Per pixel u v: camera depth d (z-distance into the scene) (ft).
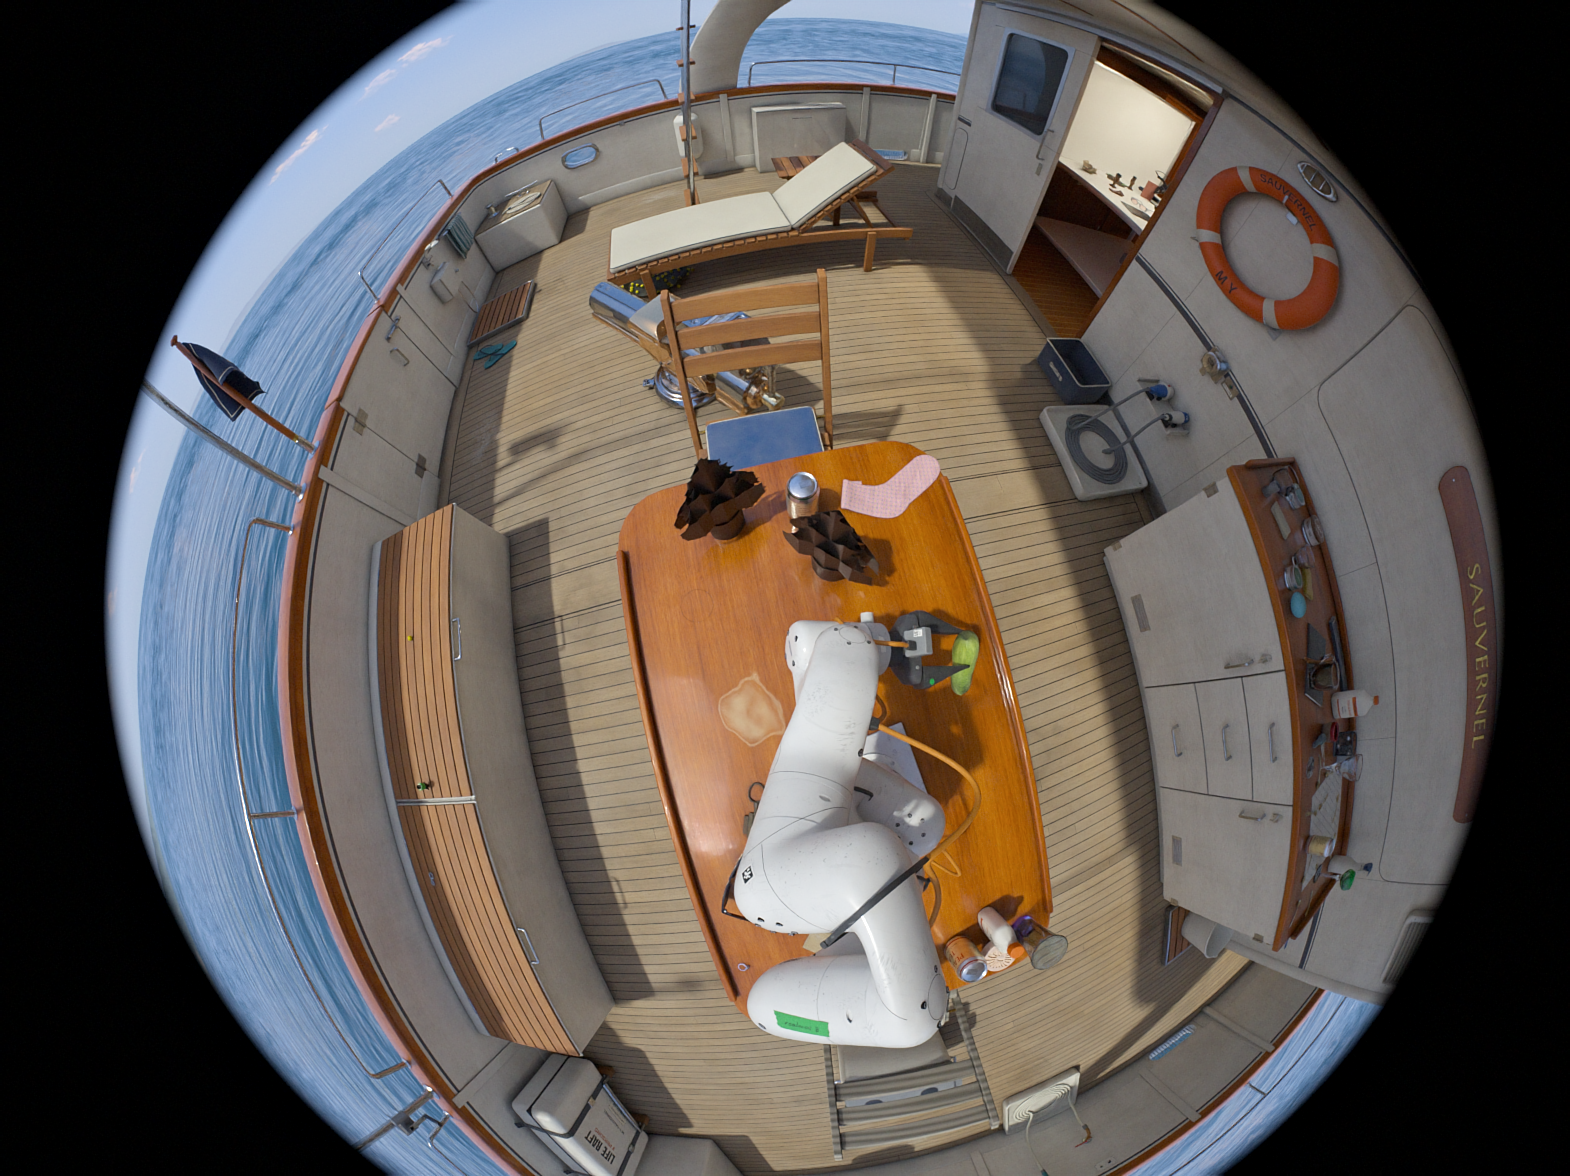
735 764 2.686
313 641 2.818
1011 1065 3.823
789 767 1.251
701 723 2.738
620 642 5.283
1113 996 4.016
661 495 3.059
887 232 5.818
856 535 2.191
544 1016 2.919
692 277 6.683
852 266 6.720
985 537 5.560
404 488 4.865
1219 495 2.944
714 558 2.959
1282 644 2.374
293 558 2.551
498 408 6.124
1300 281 1.311
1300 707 2.154
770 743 2.714
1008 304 6.585
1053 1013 4.053
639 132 5.816
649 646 2.838
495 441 5.969
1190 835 3.722
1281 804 2.265
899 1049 3.643
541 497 5.717
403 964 2.350
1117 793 4.824
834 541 2.339
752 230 5.464
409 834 3.336
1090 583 5.436
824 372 3.849
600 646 5.272
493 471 5.843
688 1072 3.910
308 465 2.820
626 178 7.207
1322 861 1.726
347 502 3.562
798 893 0.862
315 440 2.904
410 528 4.119
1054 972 4.253
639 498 5.681
